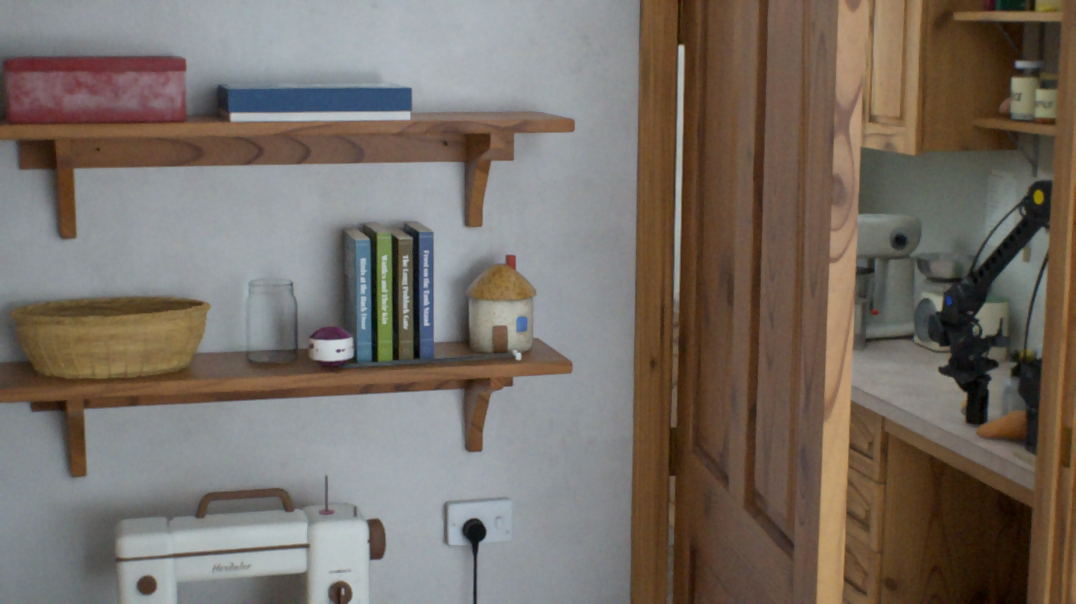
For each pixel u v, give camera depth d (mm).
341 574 2550
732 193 2571
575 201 2847
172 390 2507
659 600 2996
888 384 4215
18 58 2535
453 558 2897
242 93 2471
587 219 2858
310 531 2534
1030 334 4484
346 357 2597
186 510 2758
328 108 2509
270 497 2792
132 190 2648
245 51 2658
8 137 2384
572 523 2946
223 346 2729
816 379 2150
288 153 2687
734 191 2566
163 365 2547
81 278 2650
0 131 2379
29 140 2577
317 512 2590
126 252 2662
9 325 2632
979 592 4254
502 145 2611
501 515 2880
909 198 5118
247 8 2648
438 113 2720
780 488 2331
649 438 2938
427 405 2838
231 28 2647
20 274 2624
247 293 2724
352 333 2677
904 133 4481
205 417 2740
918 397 4072
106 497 2719
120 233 2654
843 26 2041
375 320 2660
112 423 2702
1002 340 3782
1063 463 3224
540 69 2792
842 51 2046
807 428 2192
